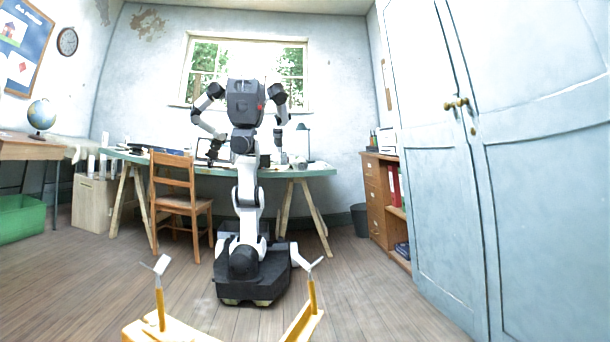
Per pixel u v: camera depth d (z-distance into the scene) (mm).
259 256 818
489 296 337
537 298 221
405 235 1204
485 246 455
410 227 880
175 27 2510
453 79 800
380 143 1499
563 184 330
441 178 776
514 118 525
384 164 1499
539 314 189
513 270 330
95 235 654
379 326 451
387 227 1226
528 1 540
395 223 1252
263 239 968
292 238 1488
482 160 598
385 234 1209
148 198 1317
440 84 895
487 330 259
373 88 2782
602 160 265
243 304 548
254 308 534
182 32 2507
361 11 3218
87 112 1525
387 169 1481
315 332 421
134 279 461
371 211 1502
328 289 761
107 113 1691
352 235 1555
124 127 1702
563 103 395
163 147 1767
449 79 835
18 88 723
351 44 3039
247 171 1206
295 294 698
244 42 2846
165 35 2416
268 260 888
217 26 2687
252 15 2899
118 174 1314
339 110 2537
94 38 1813
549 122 419
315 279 865
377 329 433
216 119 2121
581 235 228
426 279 632
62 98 1202
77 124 1328
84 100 1517
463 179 654
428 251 705
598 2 345
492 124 597
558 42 442
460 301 419
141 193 1031
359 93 2706
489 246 442
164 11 2566
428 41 1014
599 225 205
